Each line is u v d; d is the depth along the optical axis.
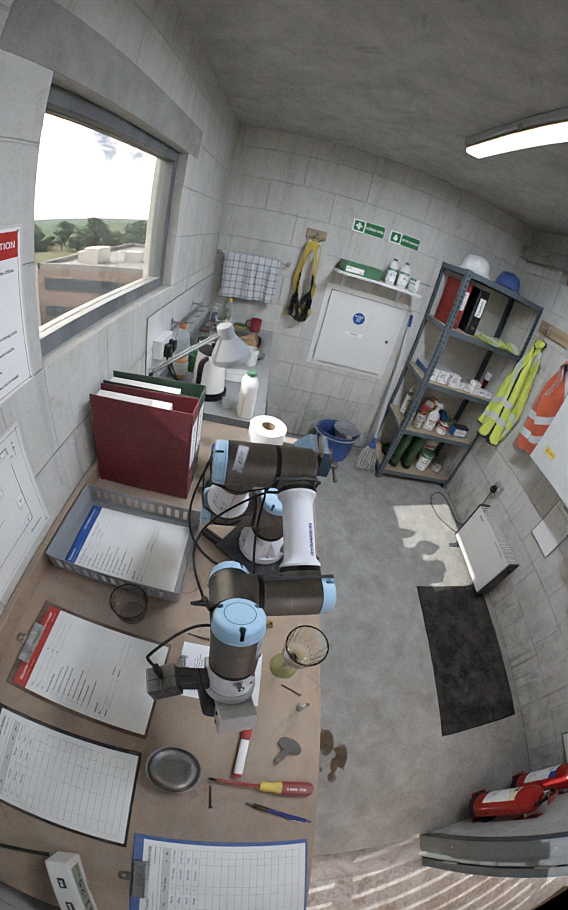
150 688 0.309
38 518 0.652
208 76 0.826
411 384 2.551
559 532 1.284
